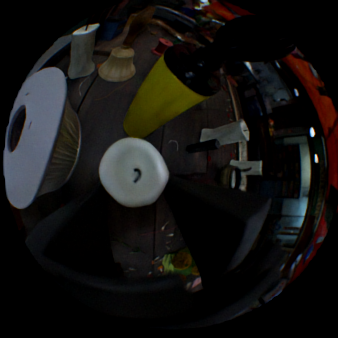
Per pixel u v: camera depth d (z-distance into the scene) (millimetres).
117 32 87
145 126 120
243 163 306
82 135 121
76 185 113
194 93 60
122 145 57
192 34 374
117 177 56
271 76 3008
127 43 80
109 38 90
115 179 54
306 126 1297
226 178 235
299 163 2163
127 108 164
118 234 141
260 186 3489
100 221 52
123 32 111
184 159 230
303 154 1987
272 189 2964
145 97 78
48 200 75
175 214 74
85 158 125
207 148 191
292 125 1913
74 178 112
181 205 61
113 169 54
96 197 57
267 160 1860
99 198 62
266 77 3342
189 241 57
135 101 95
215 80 62
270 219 1464
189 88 57
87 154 127
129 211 159
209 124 292
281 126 2335
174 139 218
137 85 173
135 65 167
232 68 2725
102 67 115
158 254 178
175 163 216
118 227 144
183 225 63
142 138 180
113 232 137
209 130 244
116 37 106
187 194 52
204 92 58
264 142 1948
